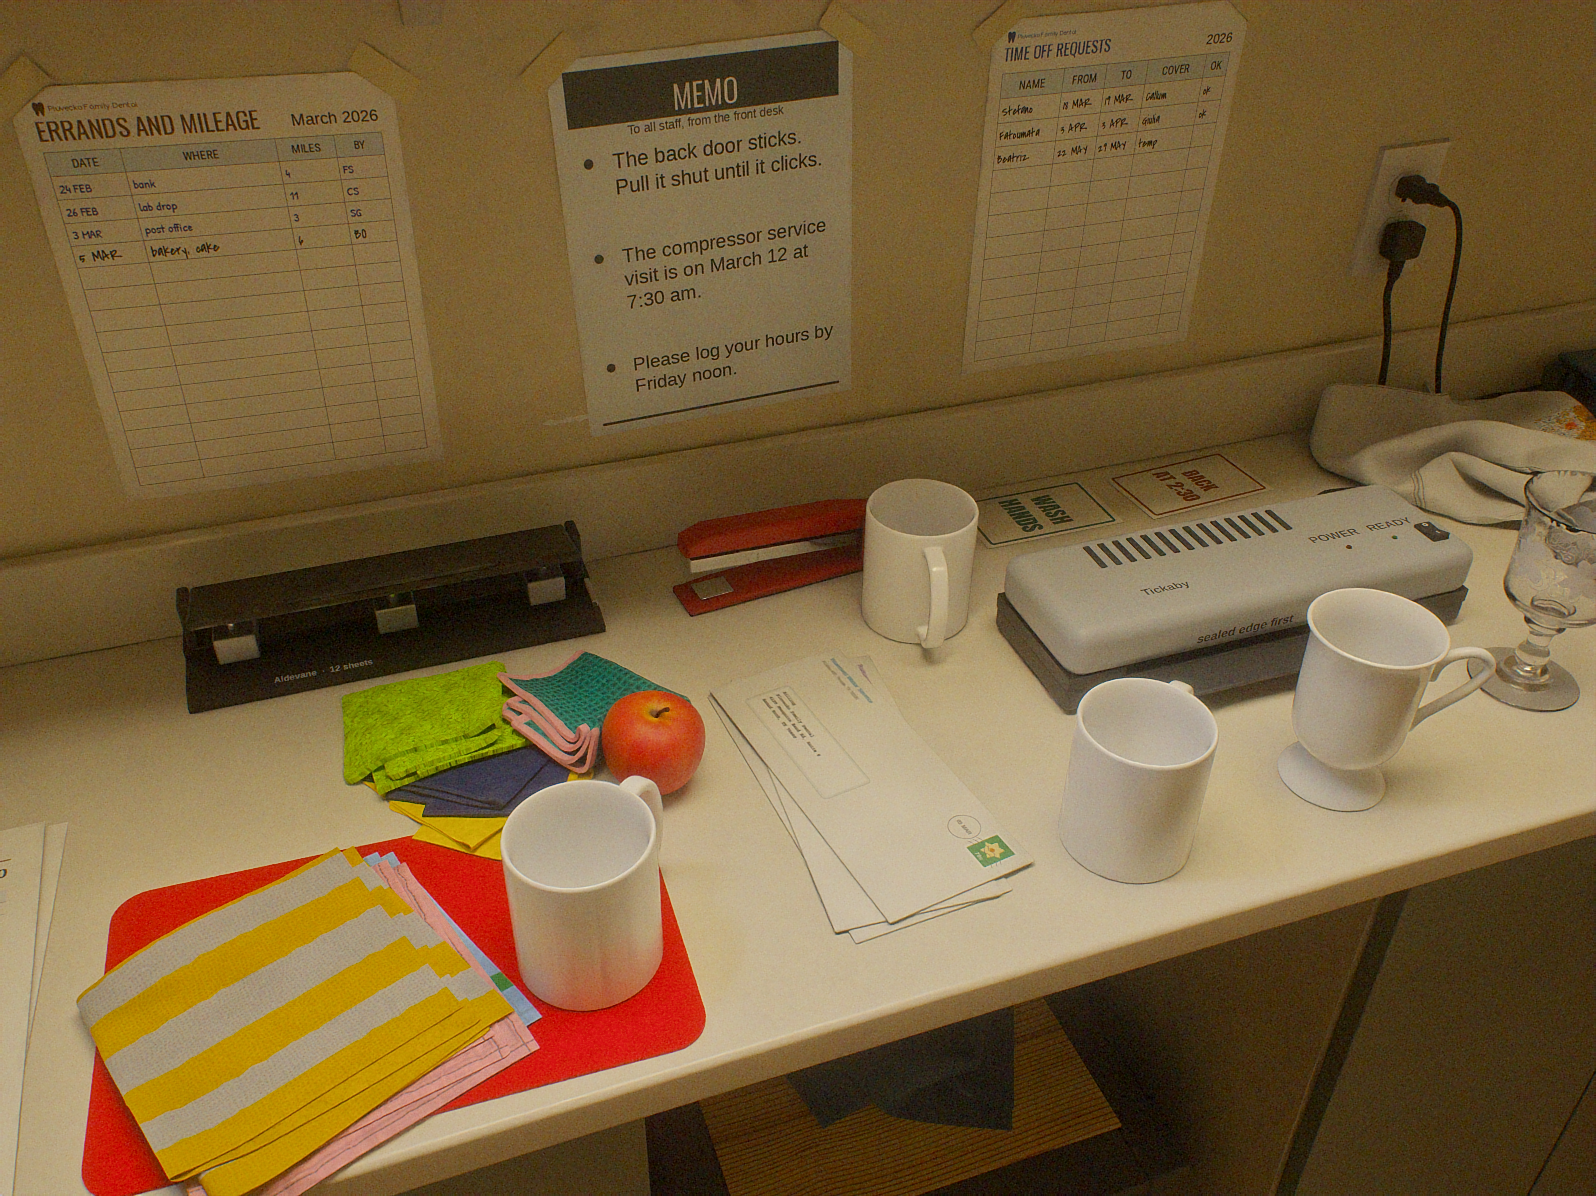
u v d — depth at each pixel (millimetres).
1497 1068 1139
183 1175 662
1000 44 1011
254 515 1016
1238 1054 1177
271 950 773
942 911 821
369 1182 693
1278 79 1109
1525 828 892
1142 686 854
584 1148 781
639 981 764
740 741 941
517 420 1046
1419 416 1268
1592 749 950
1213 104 1101
